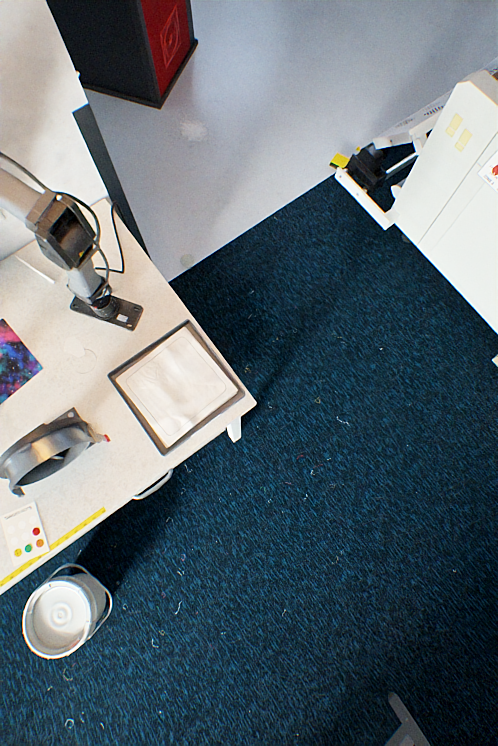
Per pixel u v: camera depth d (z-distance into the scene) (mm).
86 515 1024
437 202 1829
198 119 2467
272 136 2429
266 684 1689
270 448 1947
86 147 1093
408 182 1904
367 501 1881
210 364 1101
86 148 1096
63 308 1172
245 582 1796
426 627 1740
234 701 1674
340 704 1670
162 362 1105
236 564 1815
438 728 1658
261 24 2679
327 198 2312
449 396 2007
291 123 2454
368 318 2118
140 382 1090
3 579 984
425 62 2579
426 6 2690
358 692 1680
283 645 1727
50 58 866
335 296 2153
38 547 1002
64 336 1150
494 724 1668
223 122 2460
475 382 2025
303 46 2625
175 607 1771
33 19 807
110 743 1649
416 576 1794
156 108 2491
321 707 1667
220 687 1687
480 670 1703
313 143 2413
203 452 1944
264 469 1922
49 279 1188
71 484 1044
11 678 1708
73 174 1137
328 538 1841
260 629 1745
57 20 2209
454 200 1743
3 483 1045
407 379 2031
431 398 2005
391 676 1694
